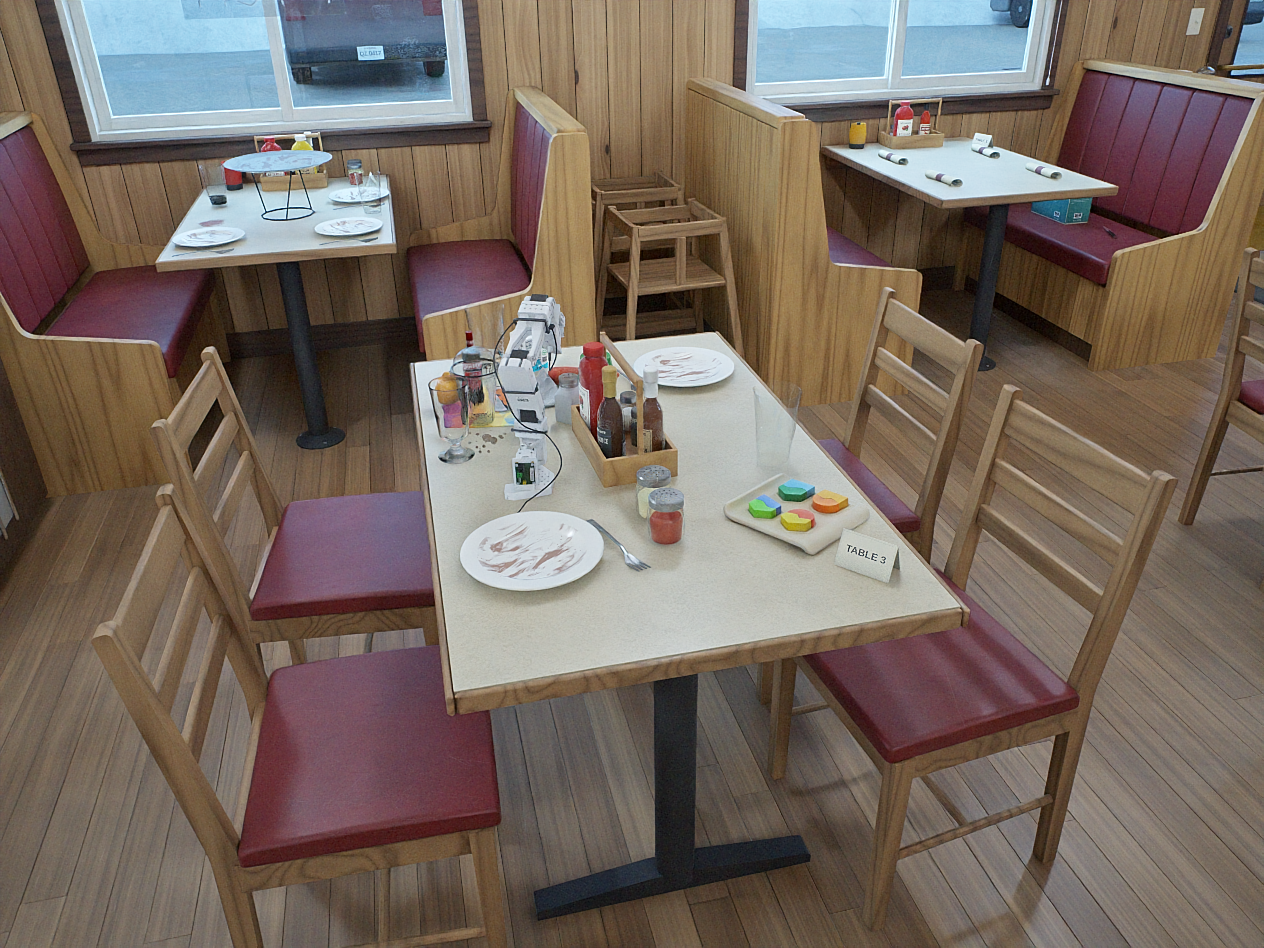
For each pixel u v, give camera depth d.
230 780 2.182
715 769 2.187
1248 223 3.940
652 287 3.590
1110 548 1.664
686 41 4.214
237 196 3.837
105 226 4.021
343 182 4.027
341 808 1.502
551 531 1.621
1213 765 2.173
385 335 4.500
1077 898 1.881
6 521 2.886
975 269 4.894
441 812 1.496
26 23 3.639
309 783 1.550
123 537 3.085
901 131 4.422
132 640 1.316
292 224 3.443
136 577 1.388
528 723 2.324
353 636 2.626
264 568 2.104
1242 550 2.916
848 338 3.756
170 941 1.832
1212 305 4.091
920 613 1.426
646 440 1.777
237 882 1.486
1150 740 2.243
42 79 3.733
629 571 1.531
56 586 2.854
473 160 4.238
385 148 4.132
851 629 1.397
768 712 2.344
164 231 4.082
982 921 1.841
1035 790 2.119
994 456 1.915
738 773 2.176
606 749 2.246
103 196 3.968
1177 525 3.044
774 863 1.935
